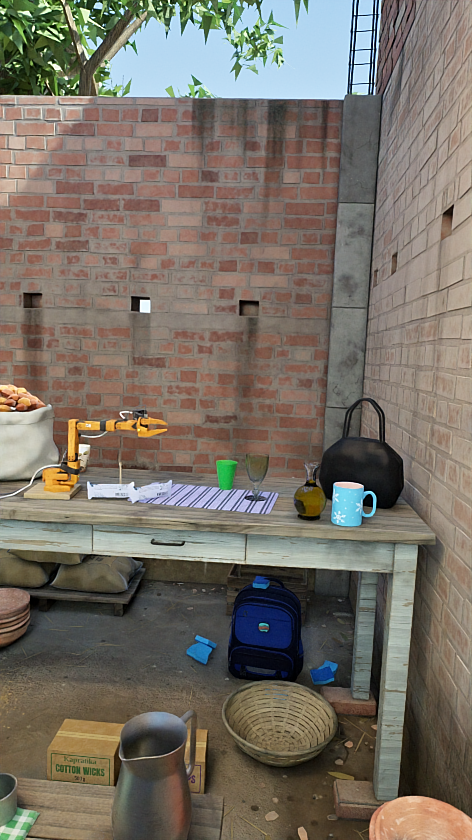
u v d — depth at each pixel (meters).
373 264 3.265
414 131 2.396
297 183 3.368
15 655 2.745
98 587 3.238
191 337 3.516
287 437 3.548
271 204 3.392
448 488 1.729
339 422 3.448
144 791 0.834
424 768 1.819
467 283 1.647
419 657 1.949
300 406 3.520
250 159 3.370
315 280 3.426
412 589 1.754
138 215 3.452
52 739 2.167
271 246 3.422
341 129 3.319
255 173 3.378
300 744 2.190
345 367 3.405
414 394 2.183
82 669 2.648
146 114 3.381
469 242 1.640
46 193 3.477
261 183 3.384
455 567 1.627
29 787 1.000
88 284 3.522
